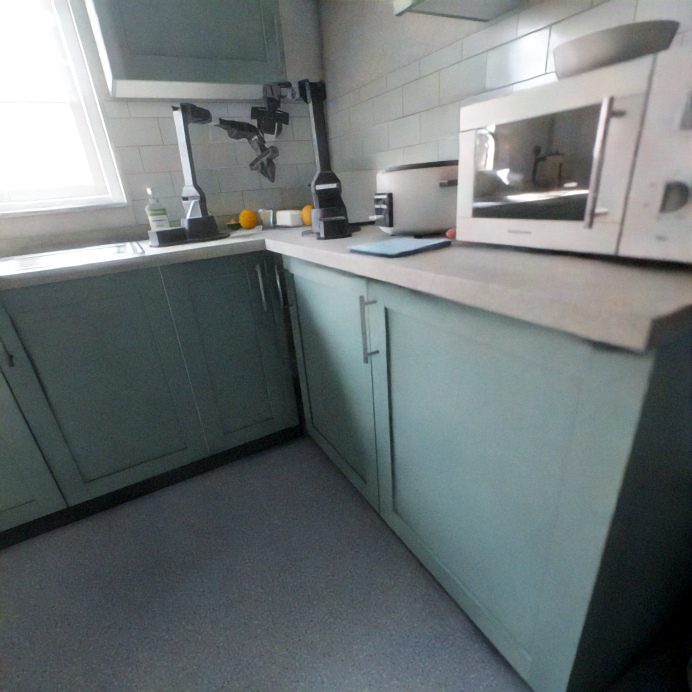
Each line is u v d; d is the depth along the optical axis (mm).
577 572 617
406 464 1022
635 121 542
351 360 1144
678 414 537
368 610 1076
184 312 1374
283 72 1476
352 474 1360
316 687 920
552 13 954
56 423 1290
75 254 1434
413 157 1499
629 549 626
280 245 1265
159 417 1458
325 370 1343
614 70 548
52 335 1213
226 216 1862
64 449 1327
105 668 996
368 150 1731
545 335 555
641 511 594
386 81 1517
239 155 1815
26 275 1098
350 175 1410
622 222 596
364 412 1142
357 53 1632
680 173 515
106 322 1273
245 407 1619
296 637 1026
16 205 1597
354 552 1249
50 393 1260
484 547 824
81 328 1245
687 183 512
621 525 570
